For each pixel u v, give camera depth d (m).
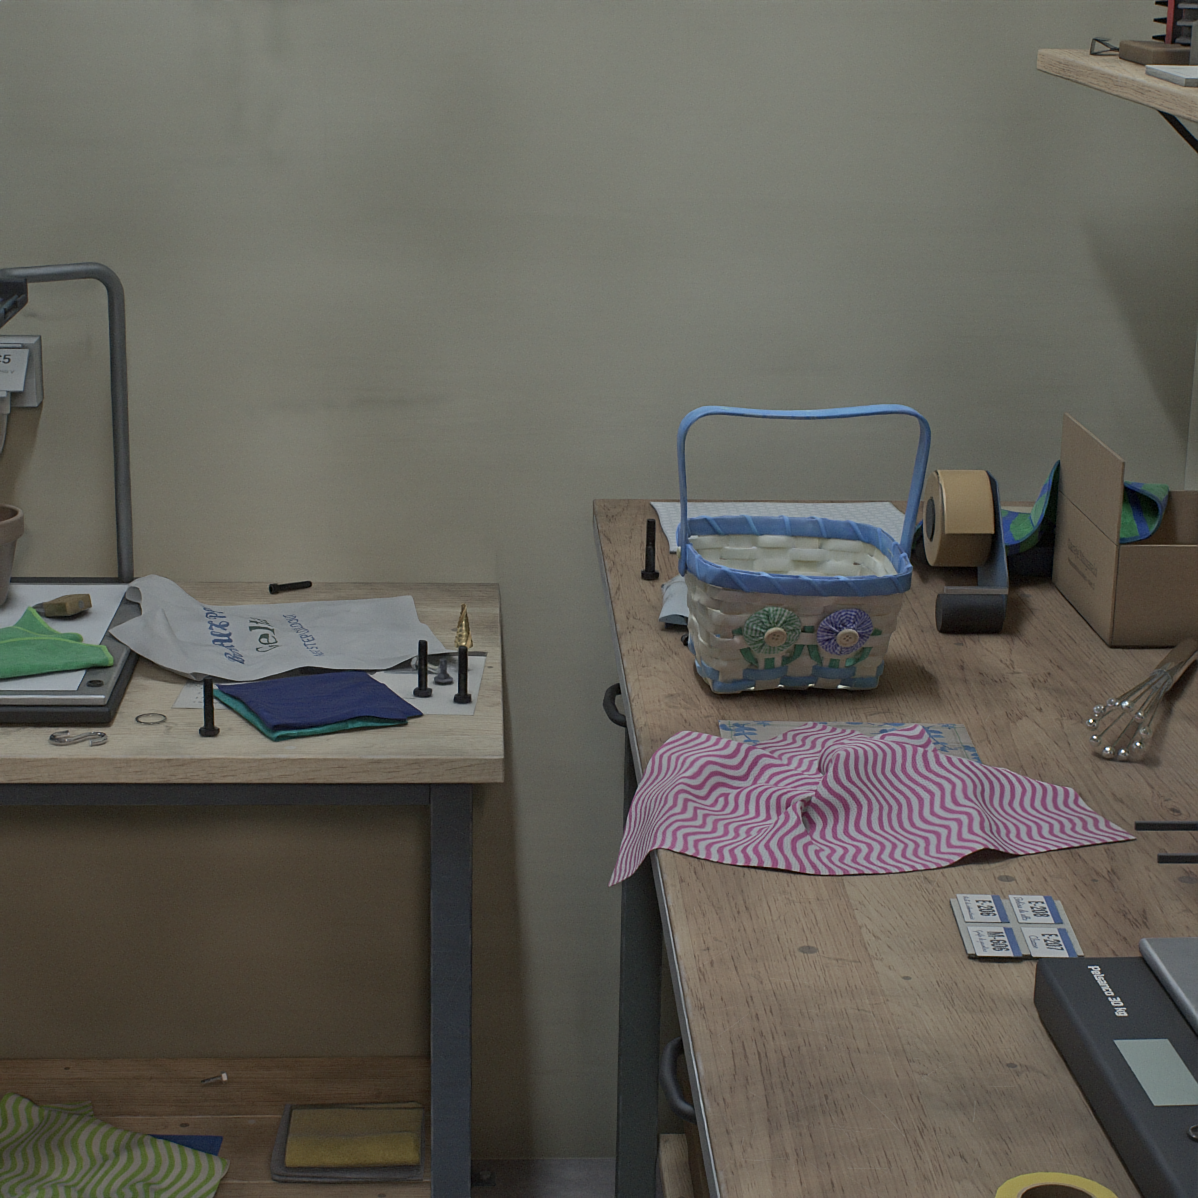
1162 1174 1.211
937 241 2.808
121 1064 2.939
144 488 2.844
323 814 2.963
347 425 2.835
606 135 2.758
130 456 2.833
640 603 2.277
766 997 1.472
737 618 1.966
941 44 2.748
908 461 2.877
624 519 2.578
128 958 3.002
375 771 2.314
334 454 2.843
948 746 1.907
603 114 2.752
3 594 2.640
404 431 2.840
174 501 2.849
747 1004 1.462
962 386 2.856
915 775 1.765
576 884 3.002
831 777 1.732
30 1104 2.793
